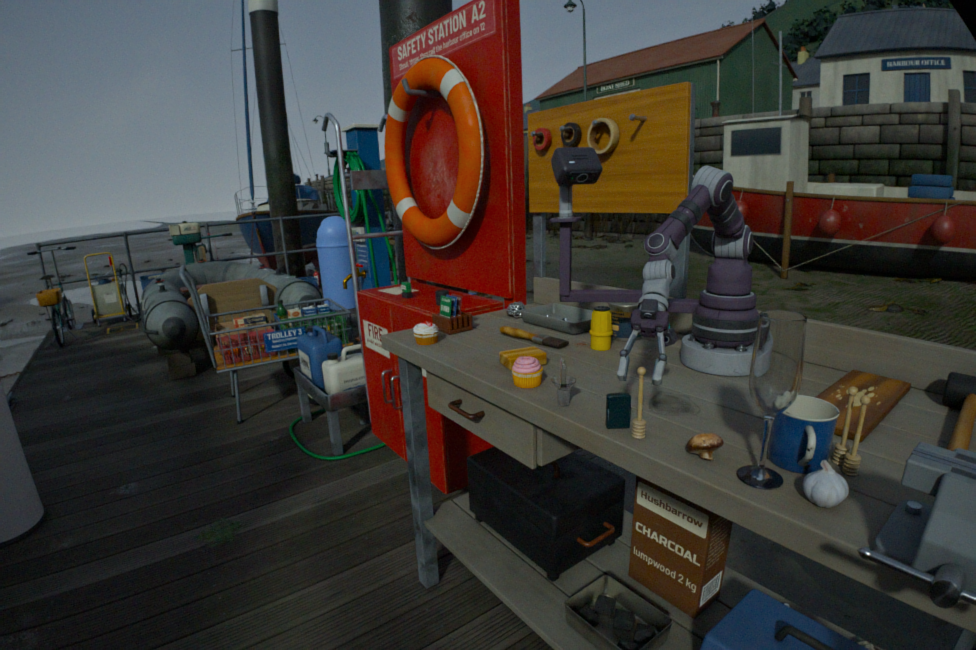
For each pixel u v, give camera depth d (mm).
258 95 6865
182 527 1944
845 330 943
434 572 1605
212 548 1817
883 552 455
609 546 1380
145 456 2534
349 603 1552
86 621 1436
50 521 1956
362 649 1377
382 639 1411
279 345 2894
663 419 812
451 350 1225
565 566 1246
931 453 416
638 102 1210
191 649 1362
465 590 1591
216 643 1389
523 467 1406
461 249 1928
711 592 1128
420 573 1616
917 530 472
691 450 678
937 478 391
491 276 1804
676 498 1093
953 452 412
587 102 1338
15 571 1630
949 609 403
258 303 3863
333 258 5695
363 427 2791
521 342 1271
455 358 1162
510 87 1561
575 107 1376
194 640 1396
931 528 381
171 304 3358
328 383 2464
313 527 1938
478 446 1878
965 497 364
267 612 1514
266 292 3837
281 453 2536
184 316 3331
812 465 616
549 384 978
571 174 979
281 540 1864
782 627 854
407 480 2243
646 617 1105
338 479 2284
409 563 1725
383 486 2204
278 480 2284
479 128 1593
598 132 1331
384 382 2004
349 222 2174
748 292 970
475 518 1529
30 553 1741
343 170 2116
